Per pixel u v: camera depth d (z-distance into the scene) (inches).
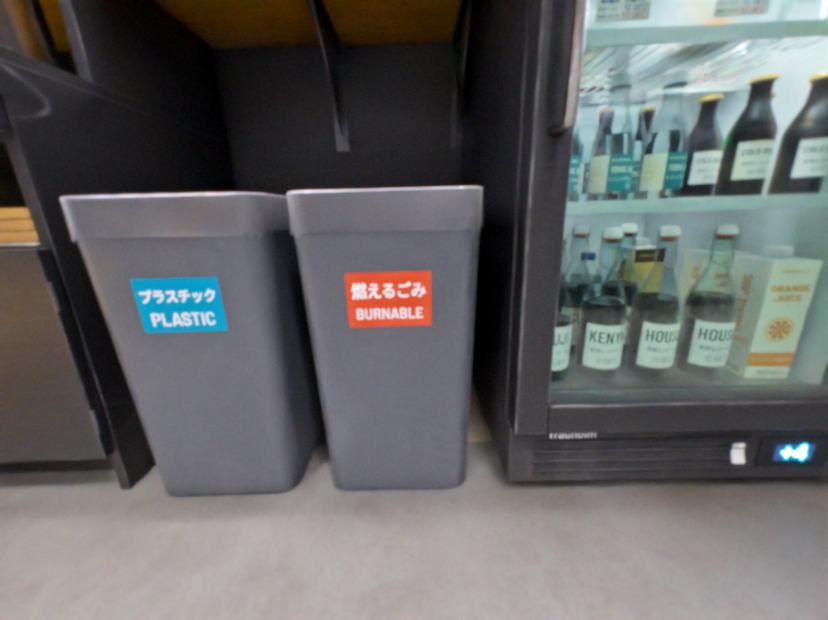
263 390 20.29
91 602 16.79
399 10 29.21
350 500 22.04
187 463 21.87
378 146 37.48
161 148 27.29
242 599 16.63
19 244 19.16
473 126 30.28
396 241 17.64
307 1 27.35
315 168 38.09
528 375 18.84
